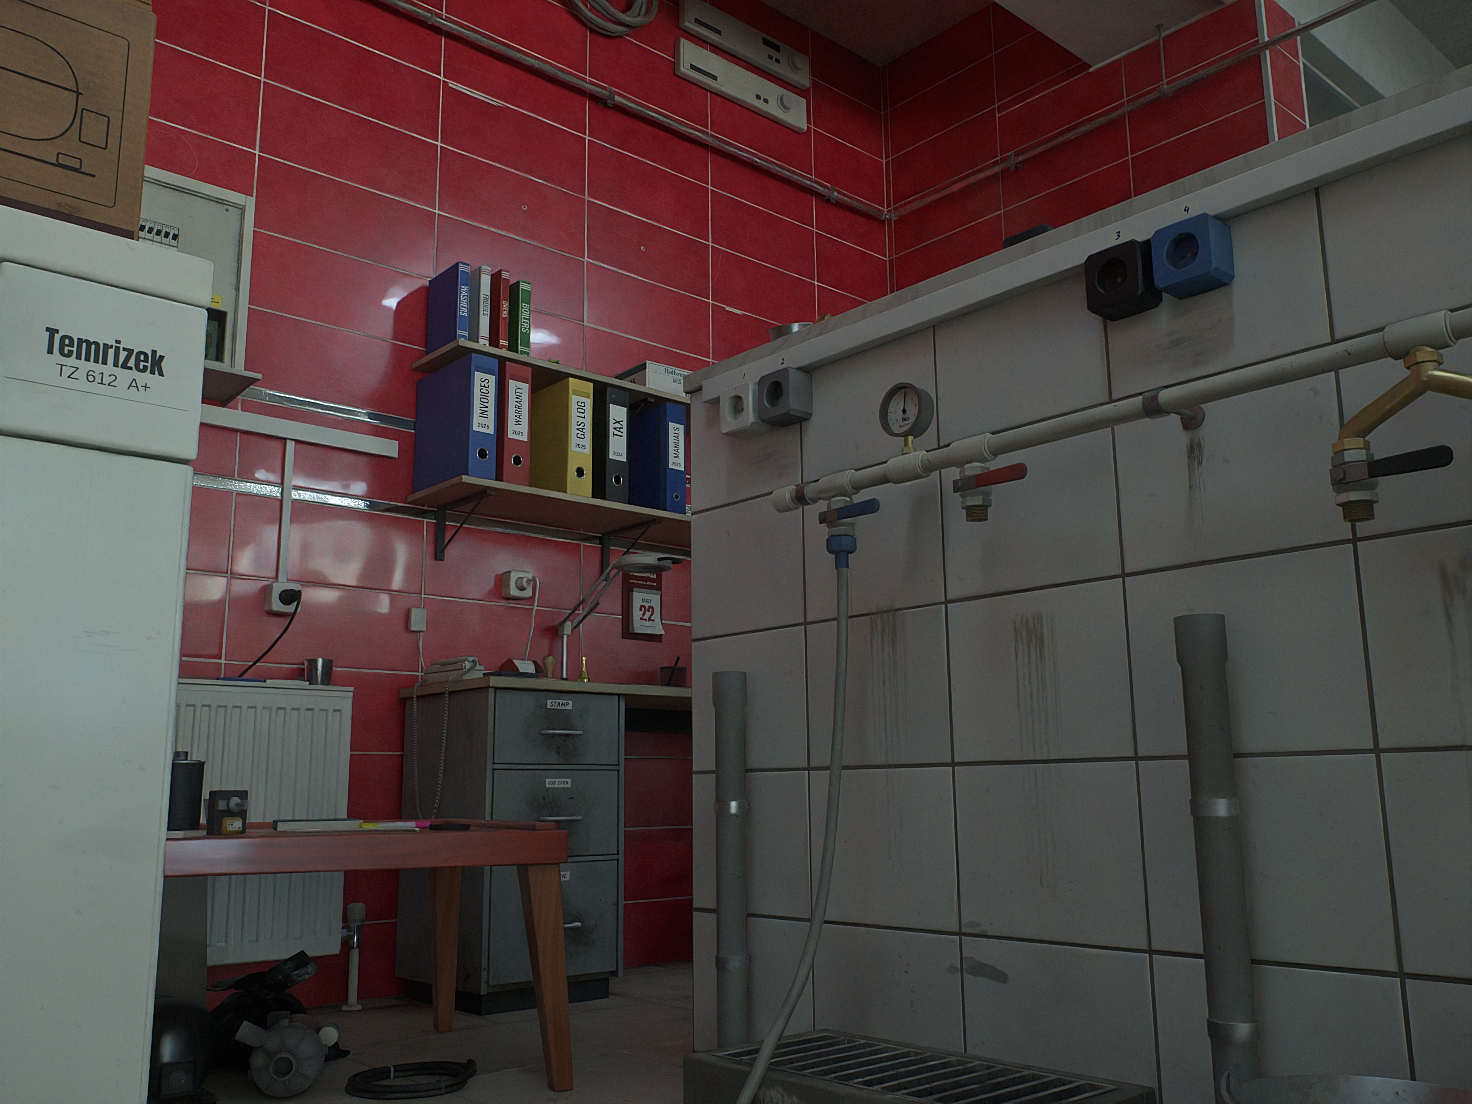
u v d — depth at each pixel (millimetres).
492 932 2798
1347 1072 1173
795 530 1820
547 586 3543
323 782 2886
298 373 3143
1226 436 1338
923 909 1565
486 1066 2261
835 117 4726
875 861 1633
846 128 4760
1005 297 1575
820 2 4557
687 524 3588
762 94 4408
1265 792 1262
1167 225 1394
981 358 1600
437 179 3504
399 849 1995
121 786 785
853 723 1691
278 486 3064
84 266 813
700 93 4258
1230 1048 1193
